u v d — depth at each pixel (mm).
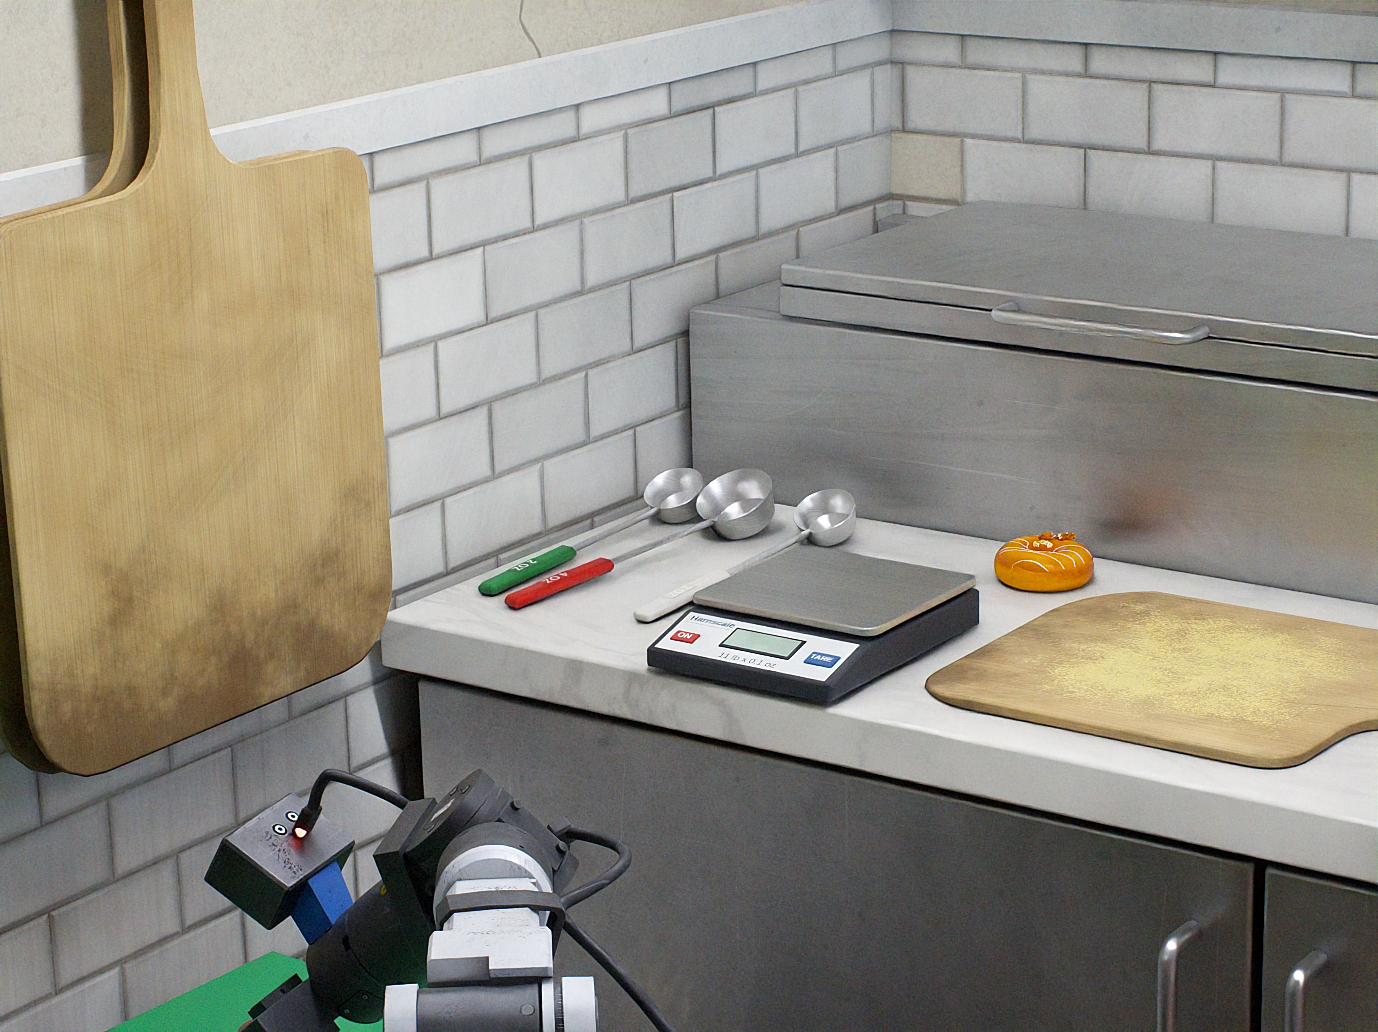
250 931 2938
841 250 3301
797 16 3433
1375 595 2946
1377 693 2675
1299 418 2947
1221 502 3014
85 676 2566
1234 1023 2578
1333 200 3339
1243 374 2976
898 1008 2772
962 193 3595
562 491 3226
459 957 1433
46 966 2731
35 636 2516
